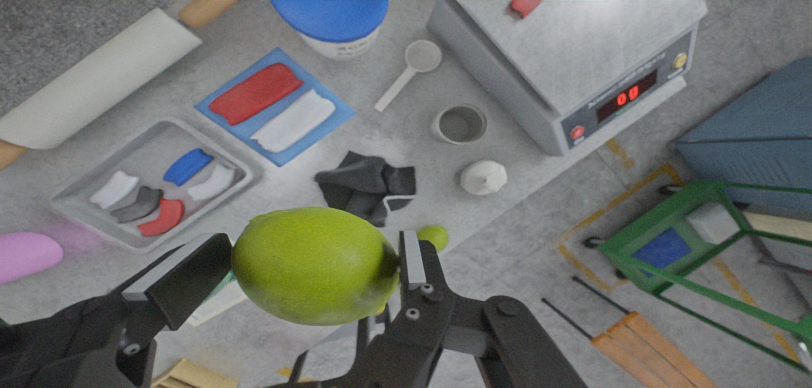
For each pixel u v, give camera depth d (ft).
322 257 0.302
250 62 1.235
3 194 1.206
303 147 1.363
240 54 1.221
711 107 4.722
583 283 4.905
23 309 1.337
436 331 0.207
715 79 4.597
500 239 4.683
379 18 0.996
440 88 1.402
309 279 0.291
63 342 0.184
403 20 1.296
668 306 5.786
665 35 1.176
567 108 1.185
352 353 4.765
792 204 3.991
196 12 1.041
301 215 0.346
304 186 1.412
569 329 5.478
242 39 1.209
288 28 1.227
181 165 1.255
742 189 4.366
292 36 1.237
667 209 4.324
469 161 1.527
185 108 1.238
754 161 3.807
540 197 4.607
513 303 0.234
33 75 3.110
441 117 1.427
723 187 4.613
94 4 3.044
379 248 0.354
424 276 0.274
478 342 0.234
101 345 0.183
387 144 1.429
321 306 0.298
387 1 0.988
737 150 3.864
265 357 1.623
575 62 1.140
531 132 1.459
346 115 1.359
